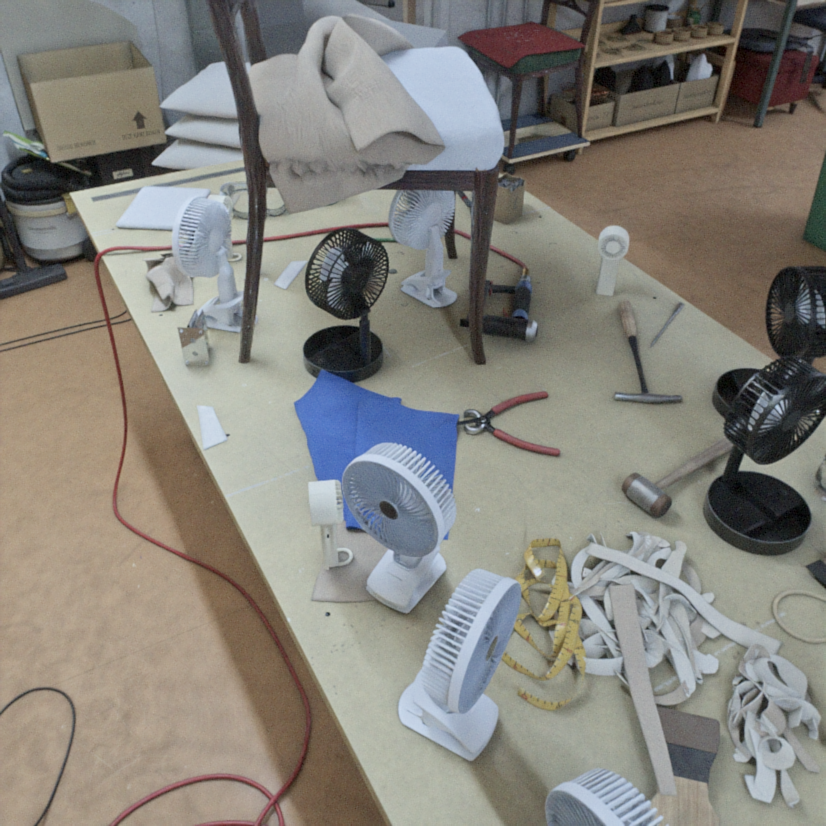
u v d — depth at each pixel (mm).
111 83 3077
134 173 3389
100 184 3409
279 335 1740
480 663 916
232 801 1805
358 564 1271
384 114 1313
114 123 3164
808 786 1013
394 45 1601
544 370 1652
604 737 1060
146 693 2002
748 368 1611
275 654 2087
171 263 1842
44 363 3012
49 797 1809
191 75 3666
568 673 1130
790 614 1207
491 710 1059
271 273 1932
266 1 5370
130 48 3377
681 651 1120
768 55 4719
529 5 4261
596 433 1508
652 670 1135
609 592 1201
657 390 1605
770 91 4646
